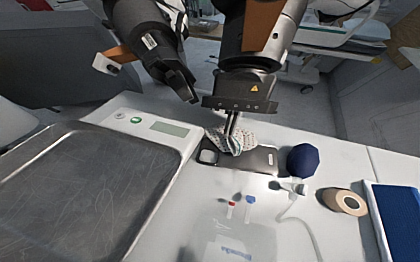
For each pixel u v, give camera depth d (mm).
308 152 198
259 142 257
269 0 62
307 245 165
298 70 1648
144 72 1911
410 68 973
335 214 187
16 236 123
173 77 180
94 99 1285
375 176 227
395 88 1007
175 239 164
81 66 960
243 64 133
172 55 151
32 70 894
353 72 1525
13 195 146
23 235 124
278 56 121
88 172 165
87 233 129
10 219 133
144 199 149
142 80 1787
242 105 159
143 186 157
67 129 191
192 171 217
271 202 194
